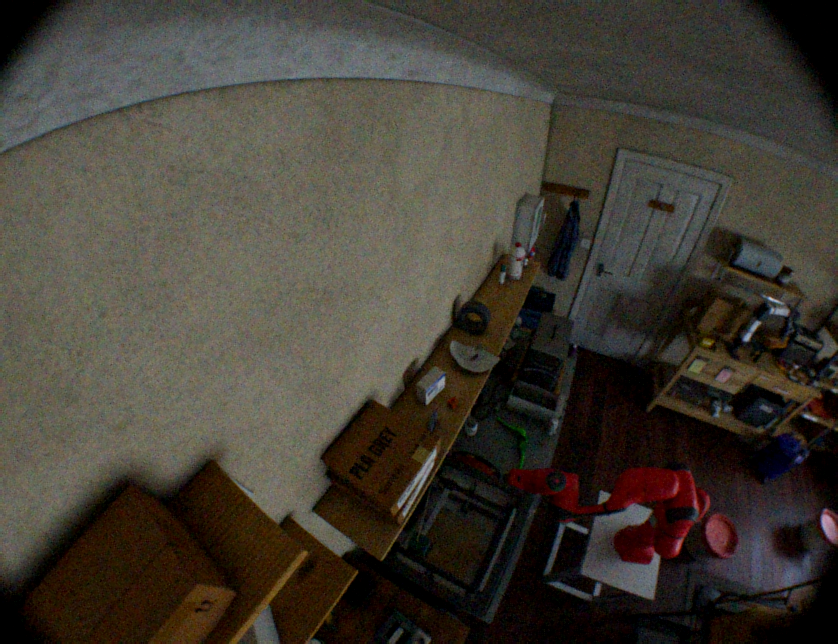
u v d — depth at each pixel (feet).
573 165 6.625
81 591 0.513
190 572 0.650
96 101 0.473
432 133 2.023
